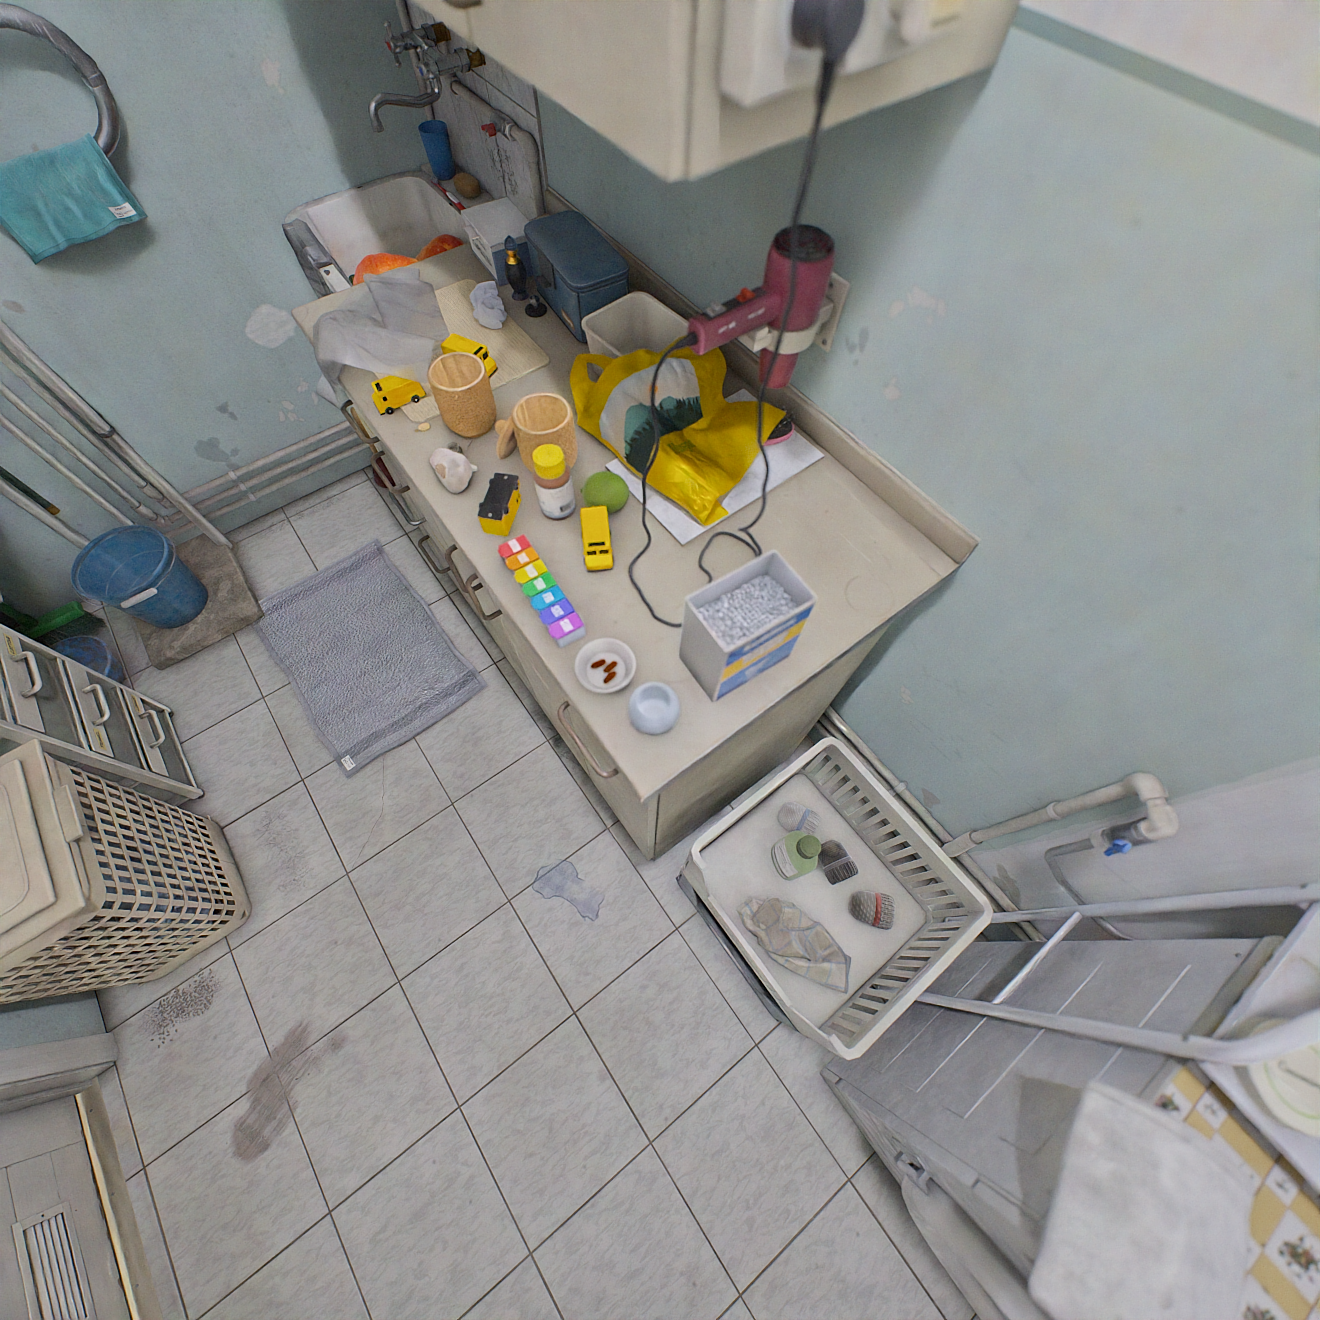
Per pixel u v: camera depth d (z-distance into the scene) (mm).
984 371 692
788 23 355
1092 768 880
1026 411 676
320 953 1406
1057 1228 532
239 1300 1132
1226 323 497
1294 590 558
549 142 1150
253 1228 1181
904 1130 873
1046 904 1162
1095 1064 708
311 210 1421
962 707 1051
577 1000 1369
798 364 929
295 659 1748
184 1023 1338
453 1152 1240
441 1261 1162
